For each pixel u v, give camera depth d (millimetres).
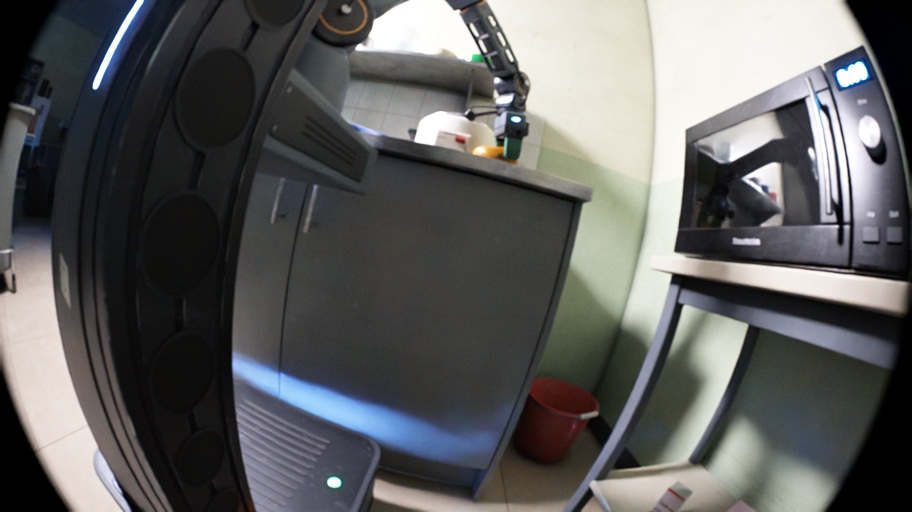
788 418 220
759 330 403
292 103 207
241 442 364
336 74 318
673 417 637
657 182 1092
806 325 133
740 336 492
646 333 956
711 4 554
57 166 1011
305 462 392
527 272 592
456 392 602
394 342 604
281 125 204
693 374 632
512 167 549
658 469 430
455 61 925
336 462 423
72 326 67
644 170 1143
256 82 138
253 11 105
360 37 328
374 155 443
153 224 93
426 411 605
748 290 252
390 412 608
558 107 1151
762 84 423
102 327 64
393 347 604
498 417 600
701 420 516
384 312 603
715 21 570
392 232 599
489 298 595
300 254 607
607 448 439
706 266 320
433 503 580
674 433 598
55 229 73
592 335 1167
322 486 350
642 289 1069
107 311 64
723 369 516
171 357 109
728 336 539
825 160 99
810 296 124
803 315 142
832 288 91
